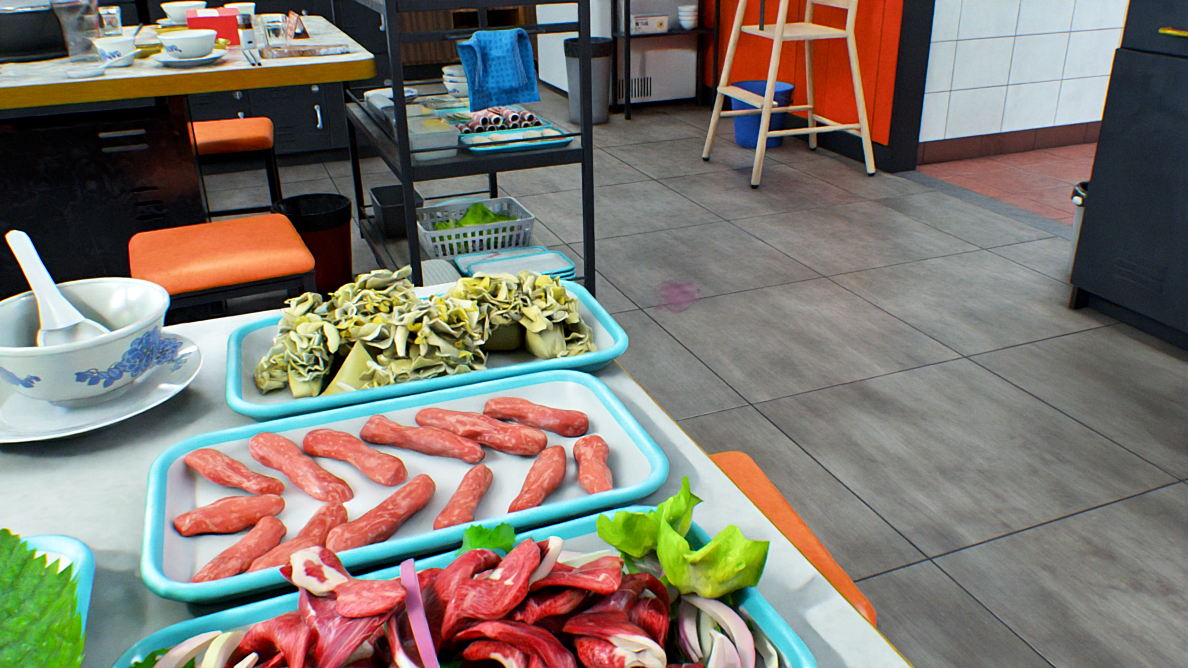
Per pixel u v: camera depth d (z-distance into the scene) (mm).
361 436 529
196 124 2837
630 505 478
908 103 3791
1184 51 2142
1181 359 2301
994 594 1539
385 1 1904
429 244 2513
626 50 4767
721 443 1982
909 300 2666
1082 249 2499
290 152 4089
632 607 373
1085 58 4114
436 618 336
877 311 2598
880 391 2178
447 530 432
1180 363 2281
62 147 1950
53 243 2011
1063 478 1841
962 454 1927
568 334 662
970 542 1664
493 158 2115
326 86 4042
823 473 1872
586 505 451
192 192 2073
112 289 619
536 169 4038
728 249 3077
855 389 2189
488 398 561
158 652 356
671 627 394
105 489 502
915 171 3913
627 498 458
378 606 319
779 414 2089
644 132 4649
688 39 5093
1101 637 1444
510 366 583
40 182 1959
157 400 556
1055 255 2979
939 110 3926
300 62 1876
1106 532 1682
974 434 1997
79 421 555
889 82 3802
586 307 677
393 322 581
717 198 3603
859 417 2071
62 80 1734
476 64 2002
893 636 1455
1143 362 2290
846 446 1963
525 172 3996
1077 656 1409
